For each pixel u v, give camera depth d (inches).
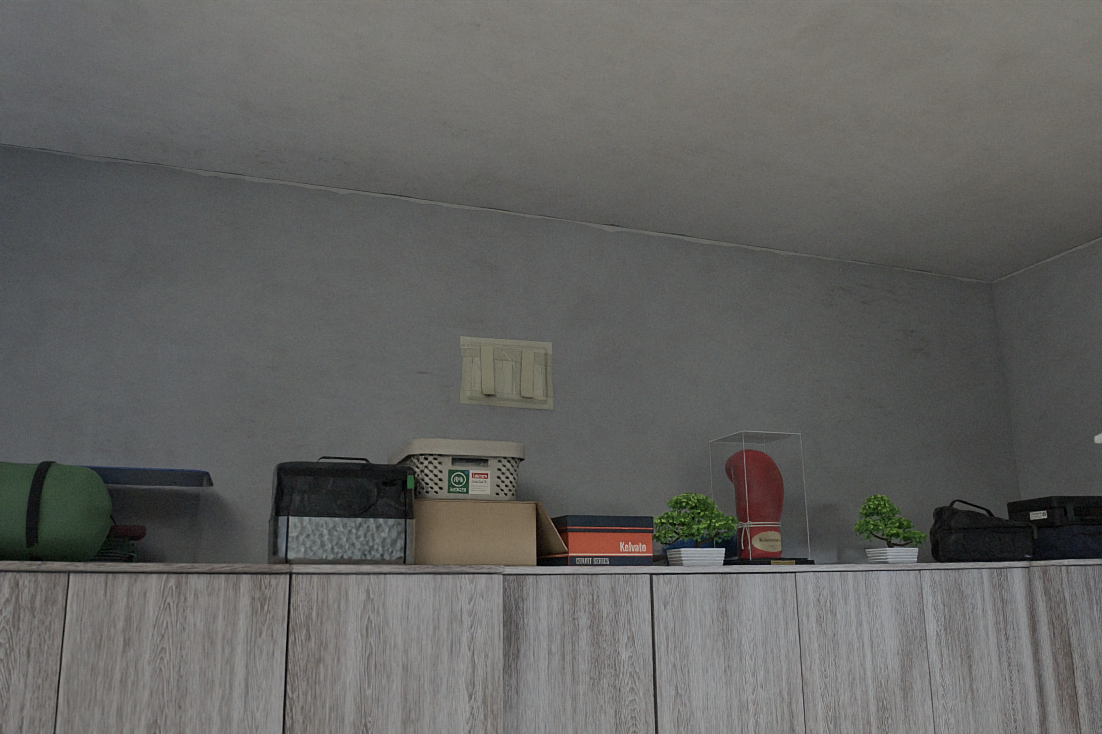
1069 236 113.32
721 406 108.75
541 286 103.98
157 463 84.92
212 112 81.85
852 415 115.49
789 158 92.29
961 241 114.98
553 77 77.21
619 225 109.22
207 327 89.59
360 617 68.50
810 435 112.39
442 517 78.72
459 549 78.57
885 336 120.66
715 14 68.68
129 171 90.44
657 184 98.15
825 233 112.18
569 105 81.78
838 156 91.88
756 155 91.62
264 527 87.01
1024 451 122.66
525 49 73.08
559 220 106.93
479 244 102.46
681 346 108.76
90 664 61.28
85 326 85.49
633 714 79.57
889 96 80.40
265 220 94.30
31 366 82.94
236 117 82.83
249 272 92.40
